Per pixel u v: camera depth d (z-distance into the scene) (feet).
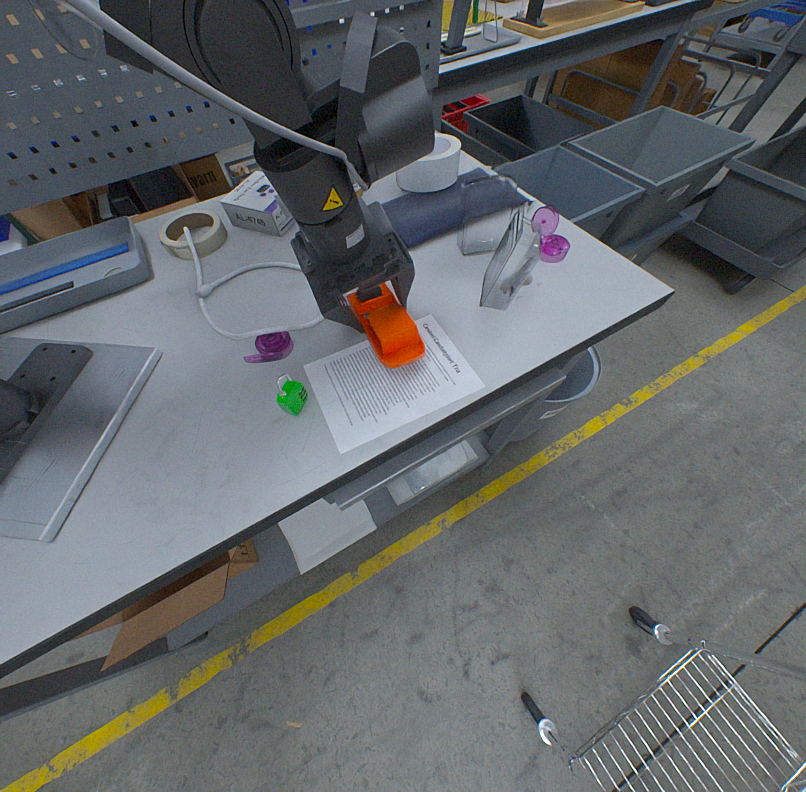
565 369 1.881
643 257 5.065
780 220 4.333
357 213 0.873
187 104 1.451
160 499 1.012
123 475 1.058
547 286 1.393
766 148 4.625
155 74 1.337
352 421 1.114
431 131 0.703
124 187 4.809
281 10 0.484
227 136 1.606
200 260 1.607
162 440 1.116
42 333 1.407
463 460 3.316
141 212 4.965
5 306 1.480
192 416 1.158
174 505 1.000
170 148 1.535
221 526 0.962
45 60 1.182
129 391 1.178
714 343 4.711
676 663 2.462
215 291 1.486
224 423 1.137
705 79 5.307
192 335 1.356
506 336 1.267
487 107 5.414
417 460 1.345
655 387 4.399
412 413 1.117
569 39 3.137
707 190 5.422
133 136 1.443
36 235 4.796
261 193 1.647
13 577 0.921
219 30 0.469
